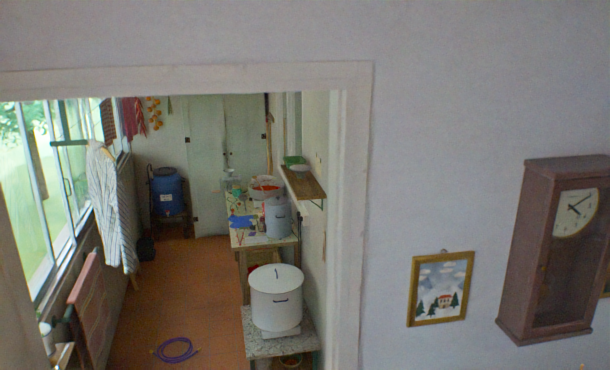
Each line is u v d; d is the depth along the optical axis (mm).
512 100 1210
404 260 1329
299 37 1042
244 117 4720
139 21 964
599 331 1619
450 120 1194
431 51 1116
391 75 1118
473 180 1276
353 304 1334
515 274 1372
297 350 2900
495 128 1230
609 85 1254
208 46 1010
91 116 3547
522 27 1141
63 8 925
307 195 2491
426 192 1260
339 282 1304
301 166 2807
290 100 3562
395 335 1425
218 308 3904
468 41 1126
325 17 1037
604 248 1313
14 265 1187
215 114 4650
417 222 1290
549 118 1253
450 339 1478
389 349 1441
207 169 4842
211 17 990
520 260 1344
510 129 1240
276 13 1013
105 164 2522
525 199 1301
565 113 1257
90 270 2752
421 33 1095
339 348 1384
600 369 1700
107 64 982
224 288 4187
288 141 3680
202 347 3450
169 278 4354
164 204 4925
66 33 943
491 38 1135
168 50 996
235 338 3544
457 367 1532
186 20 982
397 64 1111
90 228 3199
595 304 1384
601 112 1281
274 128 4432
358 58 1086
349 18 1049
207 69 1015
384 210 1254
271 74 1047
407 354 1464
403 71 1121
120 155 4735
